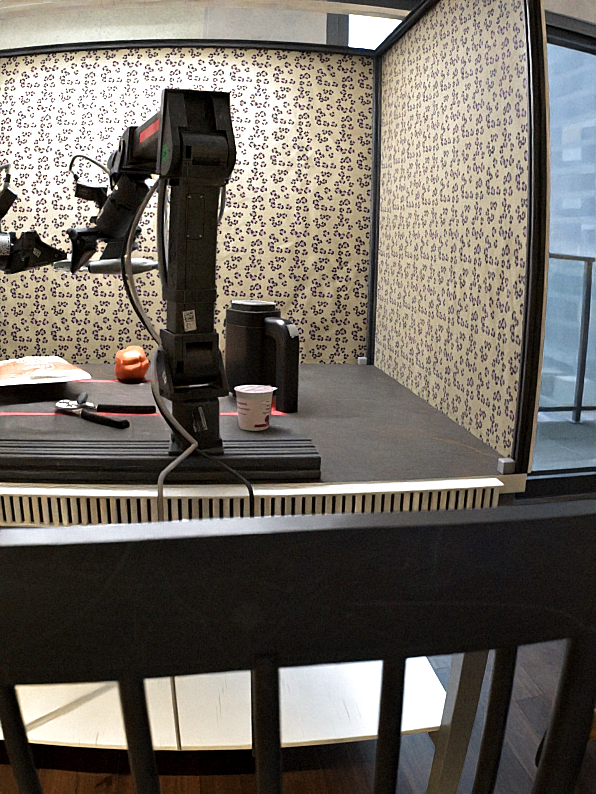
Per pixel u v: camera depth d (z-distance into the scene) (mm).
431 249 1279
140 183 1053
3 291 1571
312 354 1718
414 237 1382
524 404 869
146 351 1656
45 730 956
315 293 1688
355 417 1184
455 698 970
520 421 874
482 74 982
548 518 313
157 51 1506
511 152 909
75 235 1026
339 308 1705
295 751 1264
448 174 1169
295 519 311
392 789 324
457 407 1158
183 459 805
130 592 285
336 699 1115
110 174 1042
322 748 1275
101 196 1092
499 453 983
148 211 1588
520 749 1235
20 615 270
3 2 1949
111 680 290
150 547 284
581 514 315
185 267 812
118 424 1061
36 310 1594
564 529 316
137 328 1641
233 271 1648
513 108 887
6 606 268
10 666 273
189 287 820
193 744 972
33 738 930
